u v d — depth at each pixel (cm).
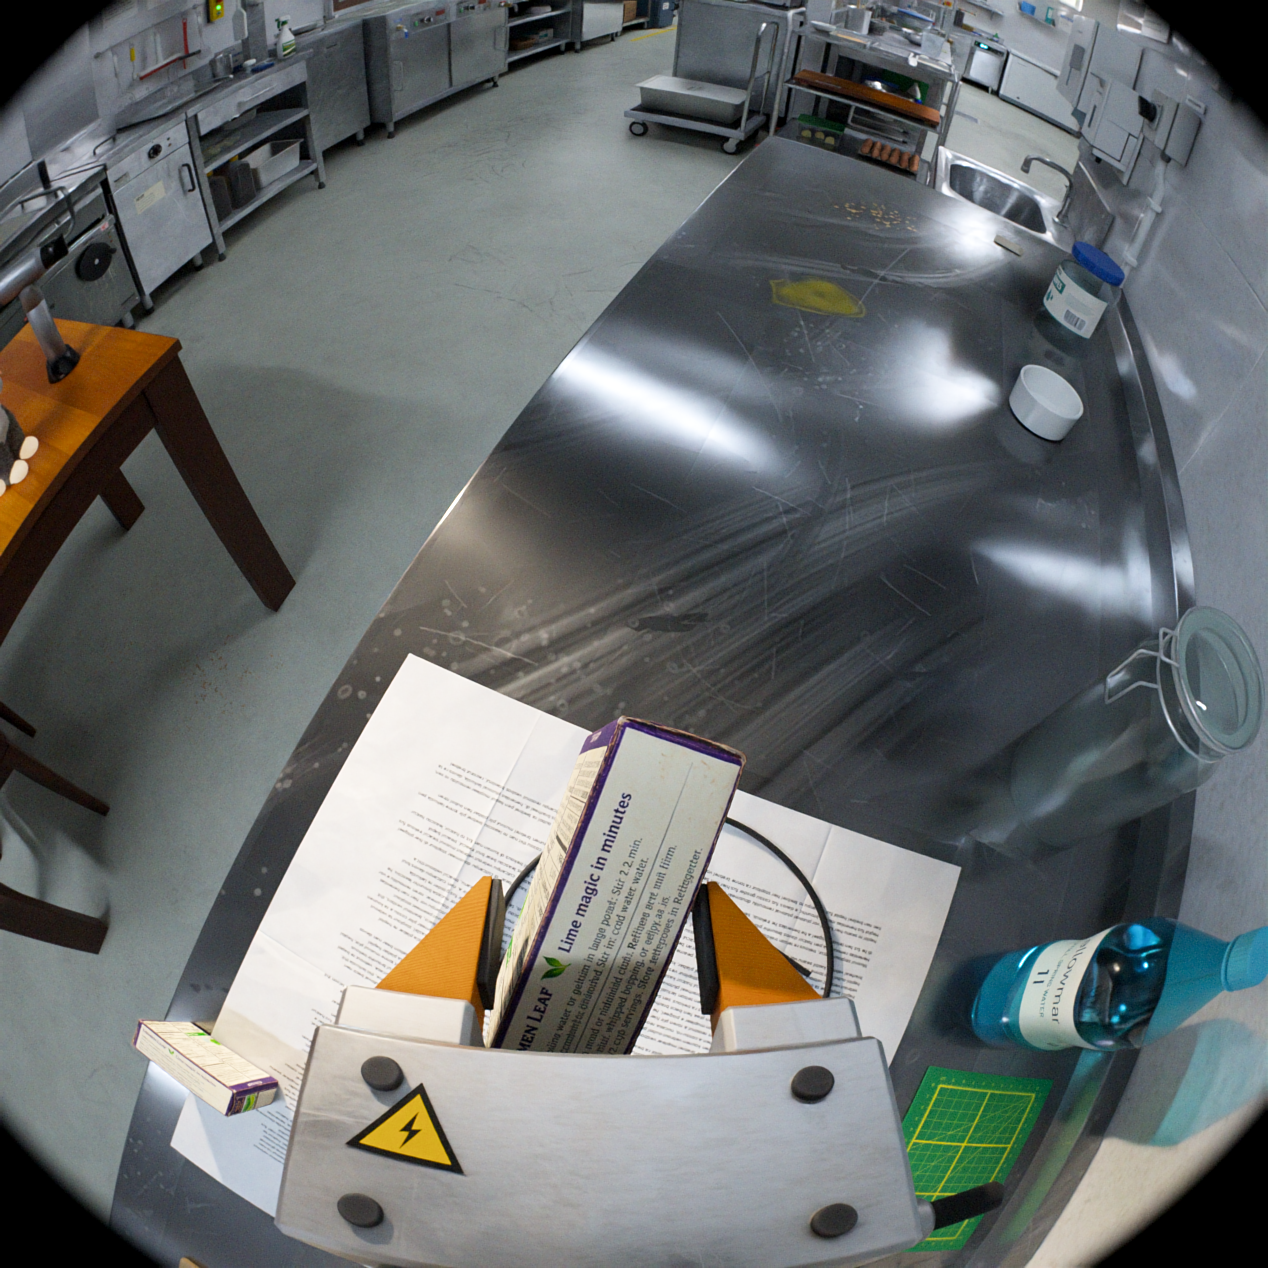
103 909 111.5
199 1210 26.3
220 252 226.3
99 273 167.2
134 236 174.8
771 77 274.5
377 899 43.4
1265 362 42.6
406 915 43.1
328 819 45.9
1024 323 82.3
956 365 74.5
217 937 40.4
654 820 13.3
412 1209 5.7
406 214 243.1
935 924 44.0
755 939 12.5
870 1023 40.4
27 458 76.4
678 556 58.2
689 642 54.5
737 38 257.7
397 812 46.6
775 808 48.3
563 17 368.9
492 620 54.5
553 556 57.6
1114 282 70.0
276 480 170.7
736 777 13.7
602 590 56.3
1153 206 68.4
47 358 81.3
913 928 43.9
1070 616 57.8
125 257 180.7
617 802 13.3
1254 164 34.3
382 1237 5.1
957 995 41.2
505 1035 12.0
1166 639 34.9
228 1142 31.4
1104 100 69.0
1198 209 54.8
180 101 167.5
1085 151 83.5
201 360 196.8
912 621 56.5
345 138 300.8
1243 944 18.6
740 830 47.4
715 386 68.6
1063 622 57.4
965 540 61.1
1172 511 60.3
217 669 143.6
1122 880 45.1
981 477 65.4
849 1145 6.8
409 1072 7.9
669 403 67.0
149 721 135.6
